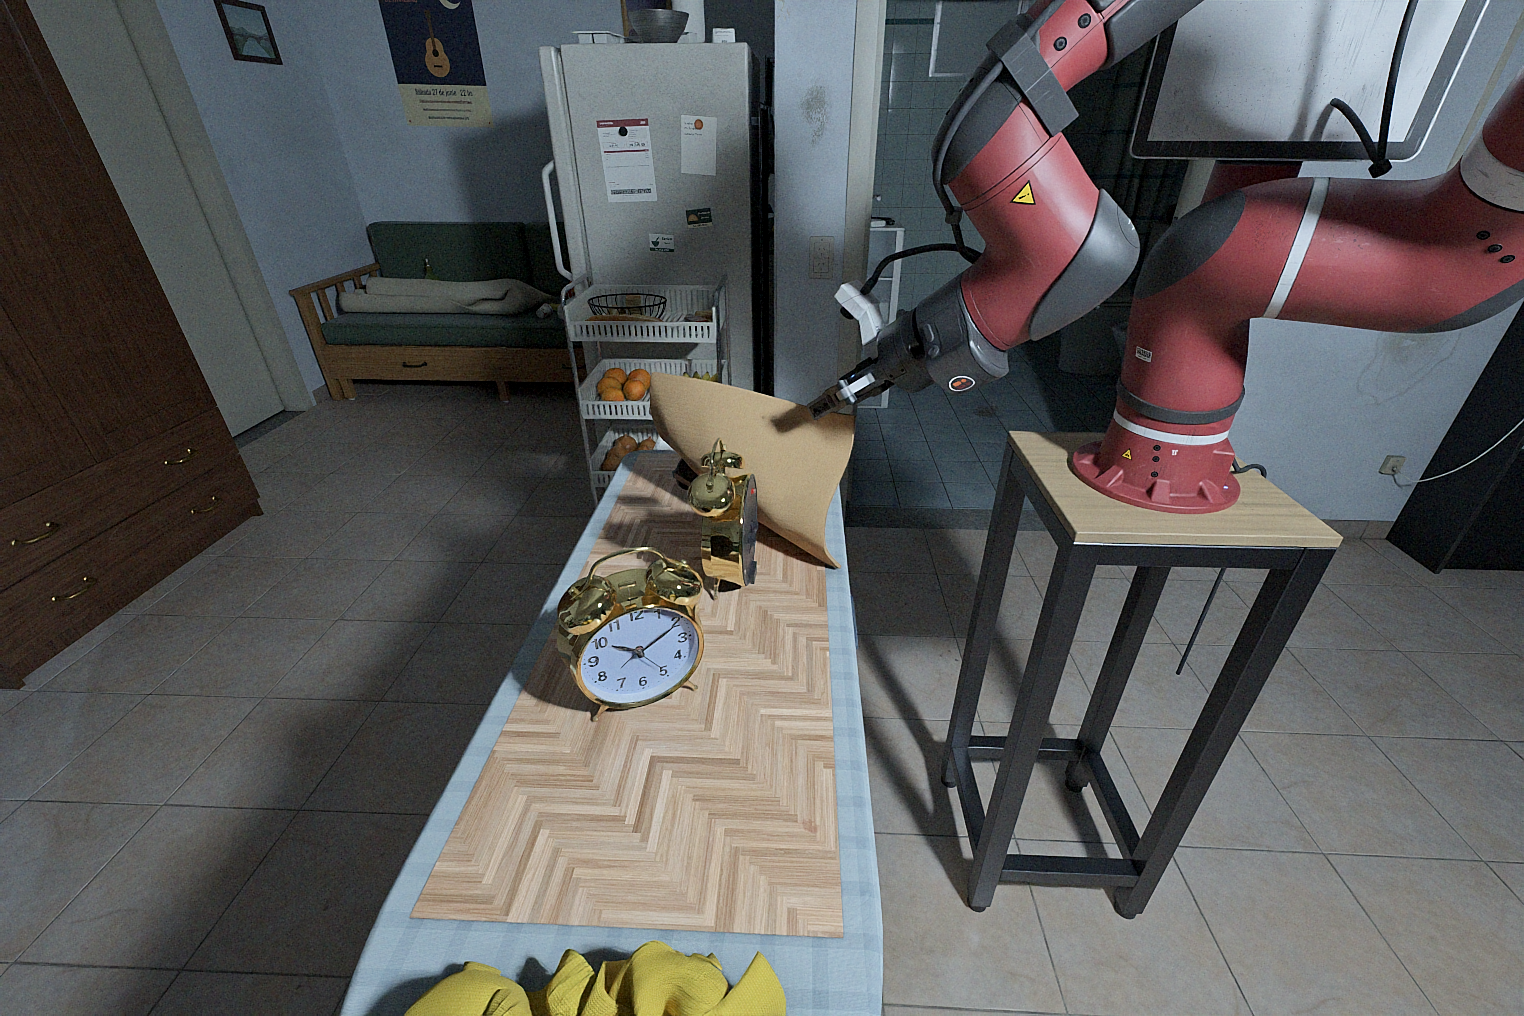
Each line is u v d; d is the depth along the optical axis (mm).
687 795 488
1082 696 1700
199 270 2916
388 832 1381
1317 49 643
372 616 1986
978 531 2385
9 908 1255
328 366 3415
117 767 1526
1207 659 1815
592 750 524
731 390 786
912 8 4128
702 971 342
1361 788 1466
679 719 551
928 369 596
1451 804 1432
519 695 576
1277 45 657
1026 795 1451
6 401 1685
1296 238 622
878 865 1315
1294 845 1351
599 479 2088
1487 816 1408
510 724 547
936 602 2034
